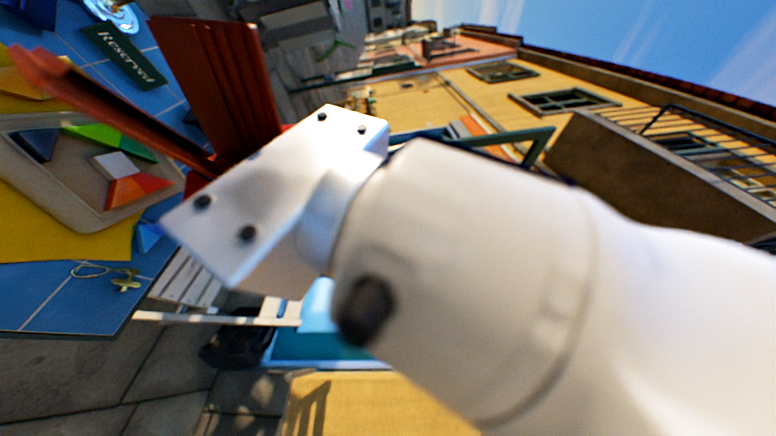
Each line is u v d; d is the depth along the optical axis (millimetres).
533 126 3013
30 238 207
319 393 904
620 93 3337
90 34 265
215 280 662
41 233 216
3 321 184
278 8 1344
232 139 130
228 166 160
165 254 350
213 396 930
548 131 1098
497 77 4906
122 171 282
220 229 55
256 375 968
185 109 412
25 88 203
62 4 240
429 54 7257
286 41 1539
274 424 829
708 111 2337
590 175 1804
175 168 367
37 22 211
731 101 2206
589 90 3513
